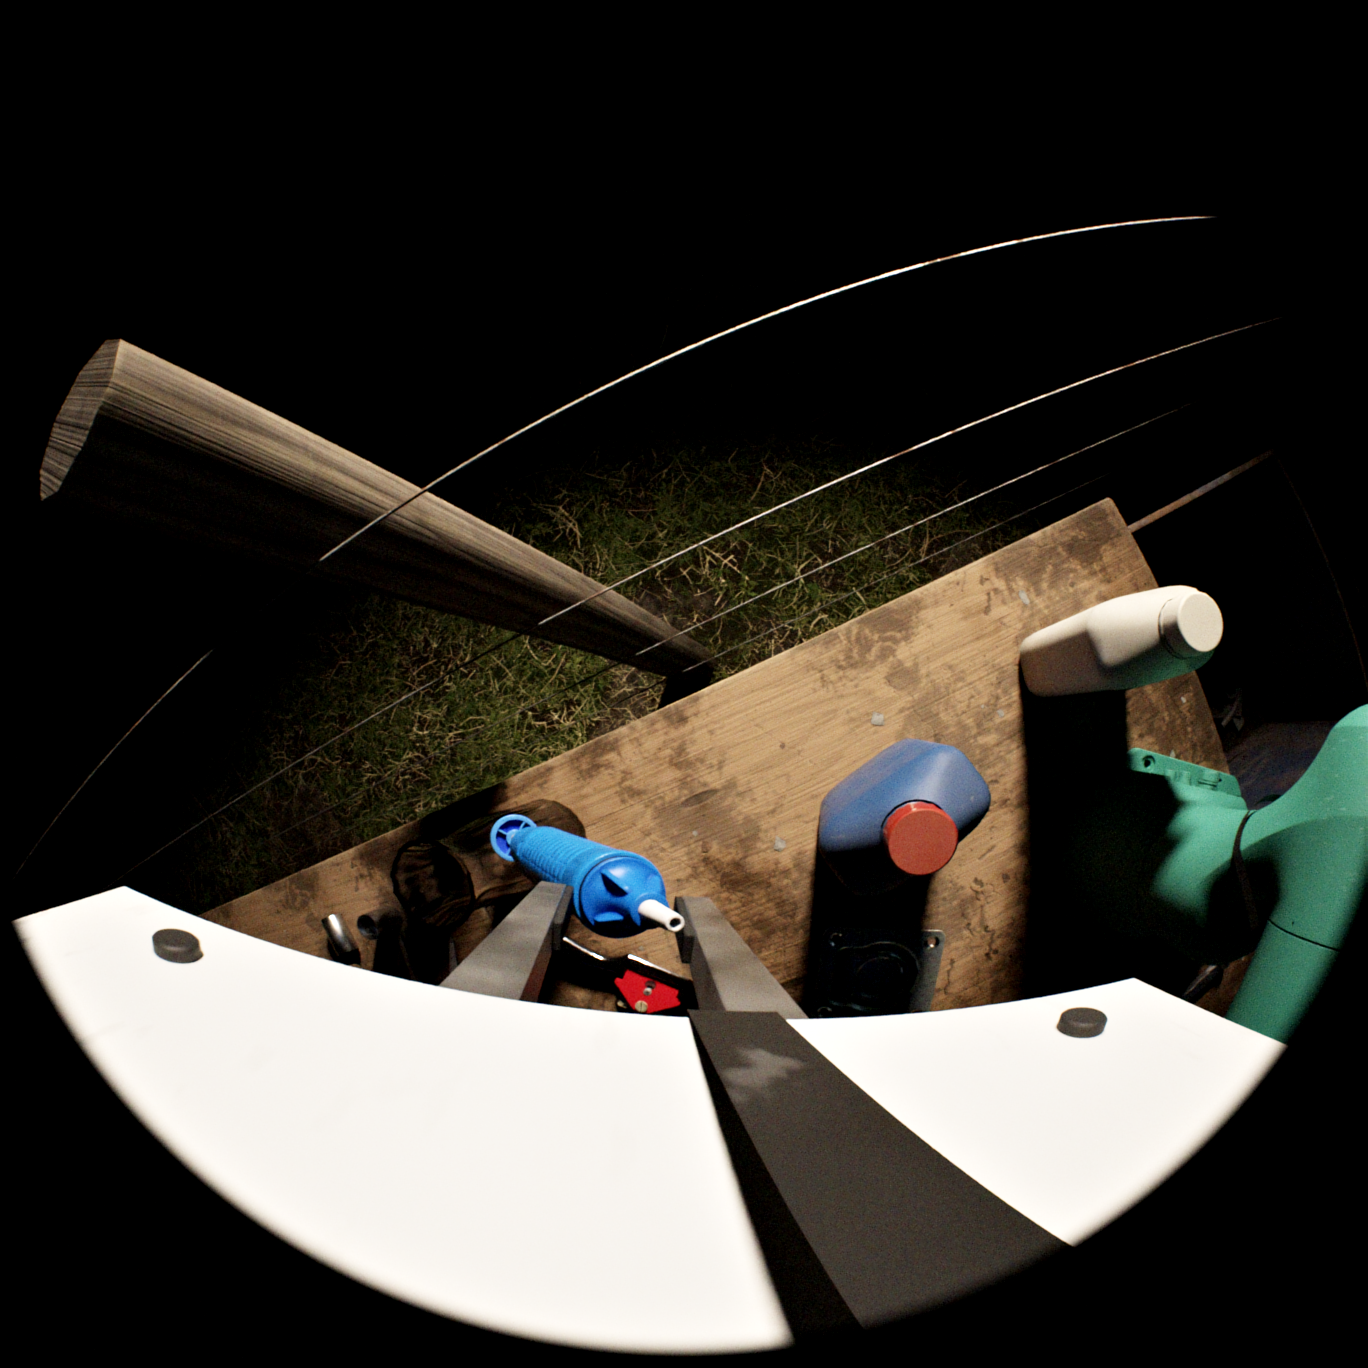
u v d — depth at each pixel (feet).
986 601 1.748
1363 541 2.653
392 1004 0.167
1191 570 3.404
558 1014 0.186
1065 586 1.699
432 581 1.391
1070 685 1.351
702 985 0.364
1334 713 2.343
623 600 2.659
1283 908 0.614
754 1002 0.297
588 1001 1.892
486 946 0.337
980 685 1.736
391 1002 0.168
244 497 0.795
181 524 0.734
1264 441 3.809
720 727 1.876
